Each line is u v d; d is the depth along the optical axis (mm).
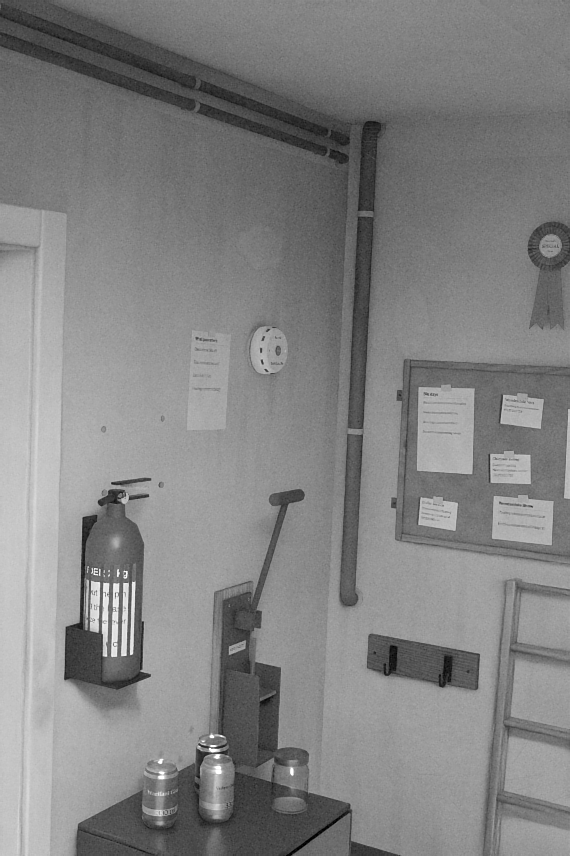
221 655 2526
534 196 2650
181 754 2449
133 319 2186
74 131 2001
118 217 2125
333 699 2996
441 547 2817
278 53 2193
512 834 2758
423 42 2067
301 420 2785
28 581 1981
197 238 2349
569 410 2618
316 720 2984
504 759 2700
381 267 2861
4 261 1964
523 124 2655
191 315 2352
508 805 2759
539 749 2712
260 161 2534
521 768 2738
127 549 2043
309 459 2837
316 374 2833
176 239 2286
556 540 2651
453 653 2790
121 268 2144
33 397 1953
